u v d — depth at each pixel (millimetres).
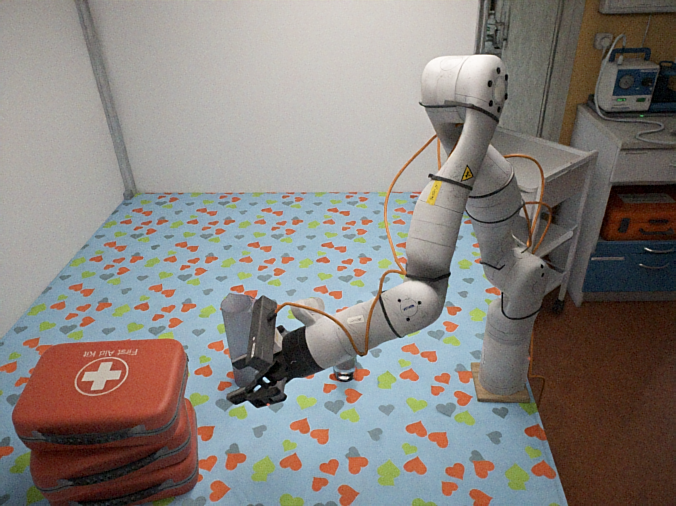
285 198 2018
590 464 1899
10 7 1415
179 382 934
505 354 1094
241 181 2048
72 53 1703
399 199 1980
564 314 2595
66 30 1670
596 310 2613
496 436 1082
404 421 1121
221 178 2046
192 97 1885
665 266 2451
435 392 1186
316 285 1540
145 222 1894
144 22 1762
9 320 1416
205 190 2077
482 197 859
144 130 1961
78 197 1741
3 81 1390
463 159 730
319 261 1646
